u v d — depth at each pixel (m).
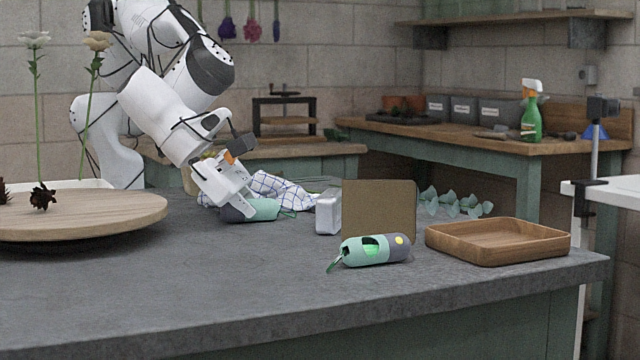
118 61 1.768
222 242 1.169
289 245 1.152
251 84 3.631
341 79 3.841
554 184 3.209
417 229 1.263
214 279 0.968
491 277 0.978
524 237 1.178
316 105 3.800
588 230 2.419
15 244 1.089
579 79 2.961
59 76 3.227
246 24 3.444
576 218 2.415
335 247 1.140
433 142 3.138
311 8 3.712
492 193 3.595
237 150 1.247
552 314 1.077
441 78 3.901
